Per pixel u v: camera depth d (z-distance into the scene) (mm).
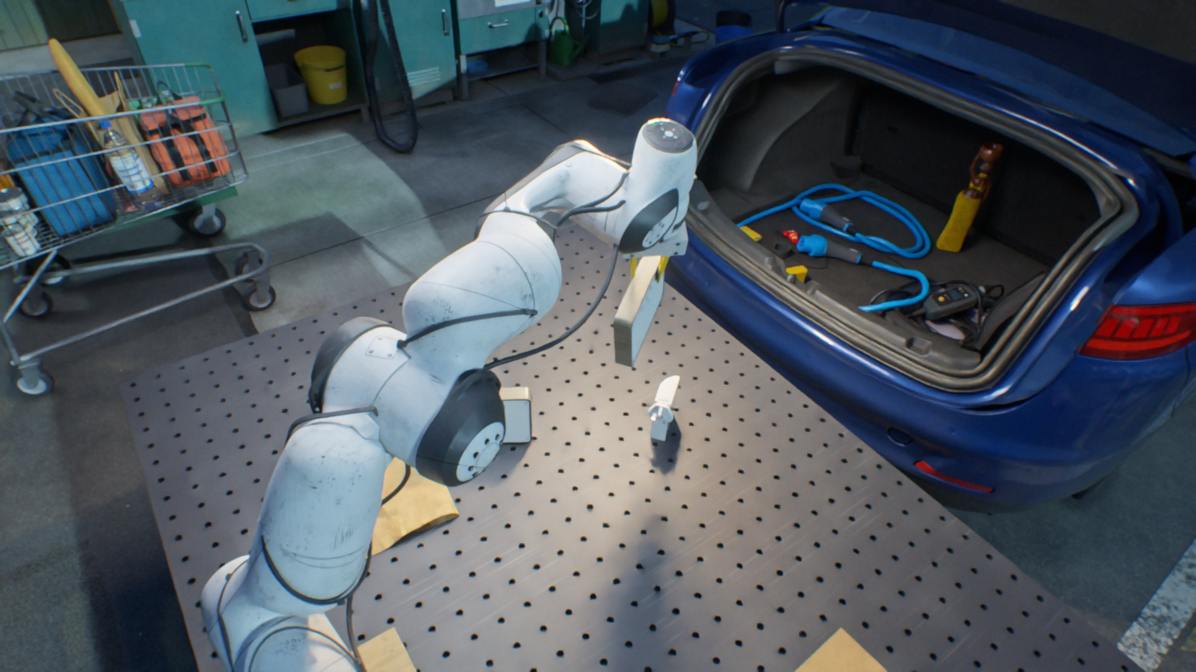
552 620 1150
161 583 1928
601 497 1339
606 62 5046
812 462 1427
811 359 1904
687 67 2256
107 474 2190
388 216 3391
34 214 2283
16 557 1962
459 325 654
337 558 650
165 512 1267
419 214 3417
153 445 1387
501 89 4616
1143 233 1592
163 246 3123
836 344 1904
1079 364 1531
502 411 685
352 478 623
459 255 694
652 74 4940
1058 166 2163
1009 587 1232
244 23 3426
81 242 3118
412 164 3792
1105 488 2334
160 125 2267
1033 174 2251
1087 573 2086
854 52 2167
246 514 1272
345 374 675
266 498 644
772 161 2622
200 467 1345
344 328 702
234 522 1259
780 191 2666
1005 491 1797
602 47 4874
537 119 4292
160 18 3201
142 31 3187
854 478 1401
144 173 2270
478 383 666
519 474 1370
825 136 2701
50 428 2317
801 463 1423
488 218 784
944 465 1799
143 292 2874
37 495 2119
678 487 1365
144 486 2164
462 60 4310
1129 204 1616
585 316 855
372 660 1076
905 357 1794
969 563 1265
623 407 1518
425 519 1260
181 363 1554
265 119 3752
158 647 1796
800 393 1575
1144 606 2011
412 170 3743
